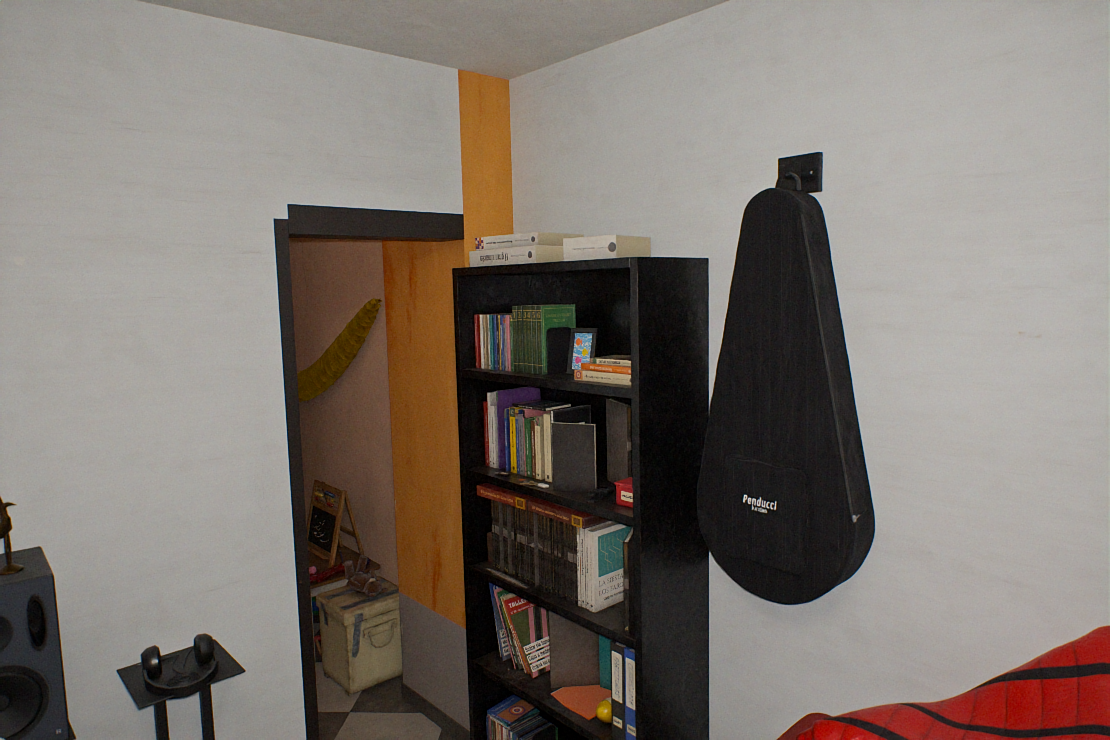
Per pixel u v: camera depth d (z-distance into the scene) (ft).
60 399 6.247
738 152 6.813
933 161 5.570
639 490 6.678
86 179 6.268
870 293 6.017
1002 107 5.201
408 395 10.131
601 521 7.530
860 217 6.022
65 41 6.108
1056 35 4.929
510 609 8.822
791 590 6.222
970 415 5.537
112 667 6.640
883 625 6.186
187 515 6.978
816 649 6.673
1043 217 5.077
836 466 5.830
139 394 6.642
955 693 5.799
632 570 7.194
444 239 8.787
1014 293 5.249
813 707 6.749
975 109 5.328
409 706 10.791
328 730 10.245
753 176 6.719
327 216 7.686
